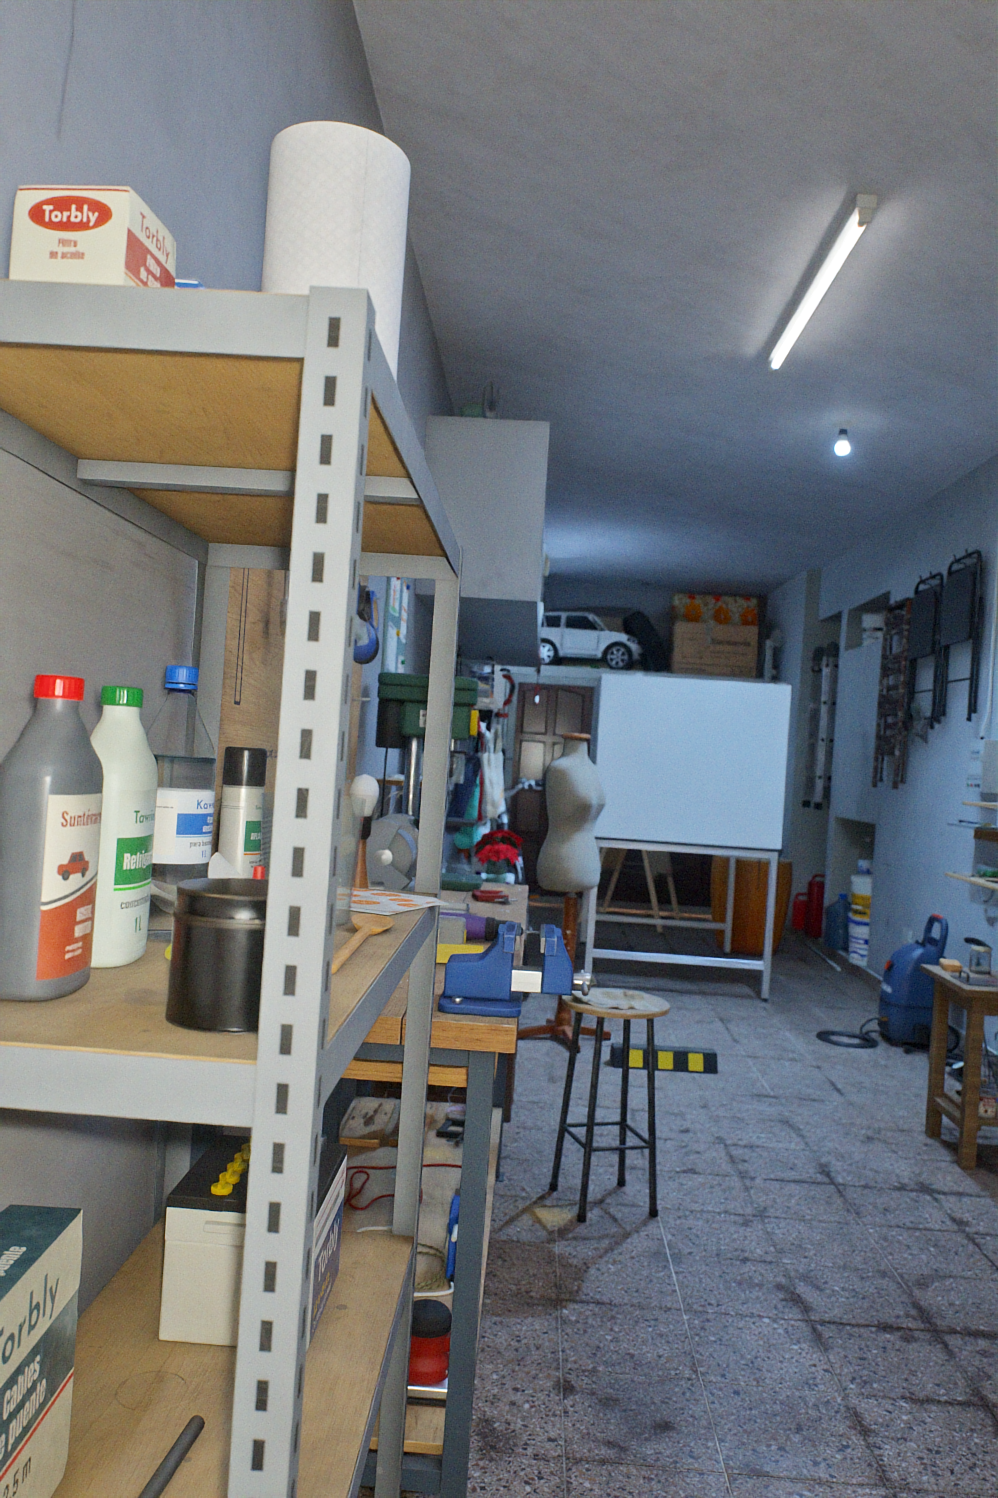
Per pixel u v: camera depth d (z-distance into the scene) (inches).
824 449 219.90
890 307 151.73
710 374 182.18
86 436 41.98
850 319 156.59
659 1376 92.41
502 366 184.91
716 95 106.51
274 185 37.22
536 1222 121.31
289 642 27.83
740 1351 97.23
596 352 175.73
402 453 36.65
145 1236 60.71
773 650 391.39
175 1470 41.16
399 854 108.97
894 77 101.99
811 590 348.13
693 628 380.50
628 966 276.99
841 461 227.49
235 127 66.15
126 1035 29.50
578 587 411.28
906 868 251.31
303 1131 27.70
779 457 227.57
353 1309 54.18
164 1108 27.92
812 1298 107.95
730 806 245.66
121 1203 58.84
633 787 246.95
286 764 27.80
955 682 228.89
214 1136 66.59
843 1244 120.88
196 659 63.04
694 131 112.79
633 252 140.44
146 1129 62.05
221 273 65.33
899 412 194.80
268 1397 27.66
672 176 121.69
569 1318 100.99
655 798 246.64
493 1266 110.23
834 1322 103.50
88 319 28.18
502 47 101.41
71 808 32.77
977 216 125.92
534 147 117.72
